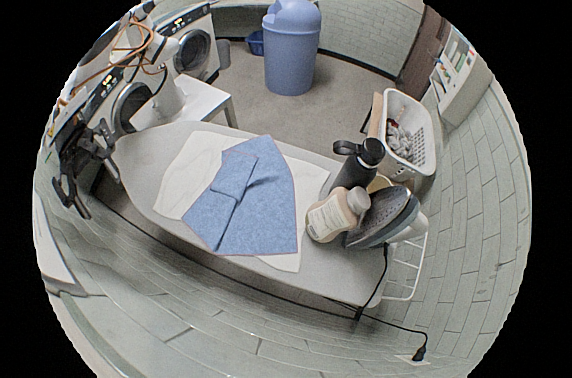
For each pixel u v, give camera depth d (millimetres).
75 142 158
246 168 615
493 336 132
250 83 1886
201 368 156
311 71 1612
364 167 393
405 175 971
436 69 702
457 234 590
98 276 206
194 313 336
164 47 490
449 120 681
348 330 727
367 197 438
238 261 546
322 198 601
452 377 131
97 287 173
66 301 76
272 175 603
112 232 588
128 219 1453
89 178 1366
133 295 245
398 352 425
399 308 816
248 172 605
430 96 1018
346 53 1953
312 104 1806
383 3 942
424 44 1012
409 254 950
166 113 795
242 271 1380
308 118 1751
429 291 645
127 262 392
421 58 1148
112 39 117
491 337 143
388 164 962
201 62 1428
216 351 219
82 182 1267
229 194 572
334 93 1868
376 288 515
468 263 464
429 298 623
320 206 507
